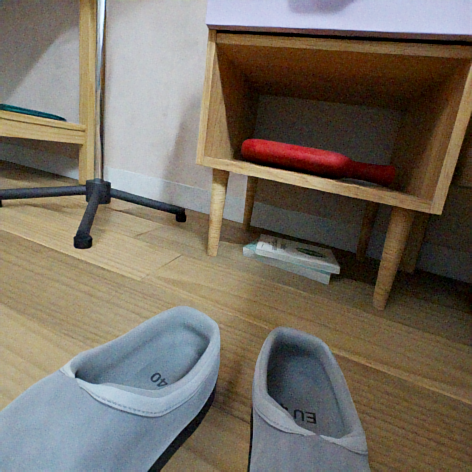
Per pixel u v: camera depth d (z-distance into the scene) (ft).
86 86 3.076
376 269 2.223
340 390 0.669
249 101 2.318
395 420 0.845
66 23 3.262
